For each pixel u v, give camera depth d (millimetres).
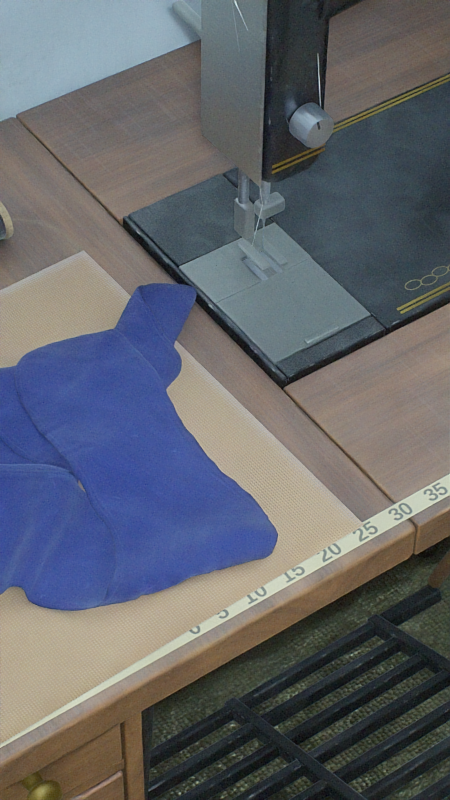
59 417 1057
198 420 1071
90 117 1264
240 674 1861
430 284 1147
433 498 1033
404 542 1021
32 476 1014
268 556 1003
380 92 1286
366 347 1115
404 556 1032
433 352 1113
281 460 1051
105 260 1165
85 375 1073
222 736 1811
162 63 1307
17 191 1210
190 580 991
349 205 1198
